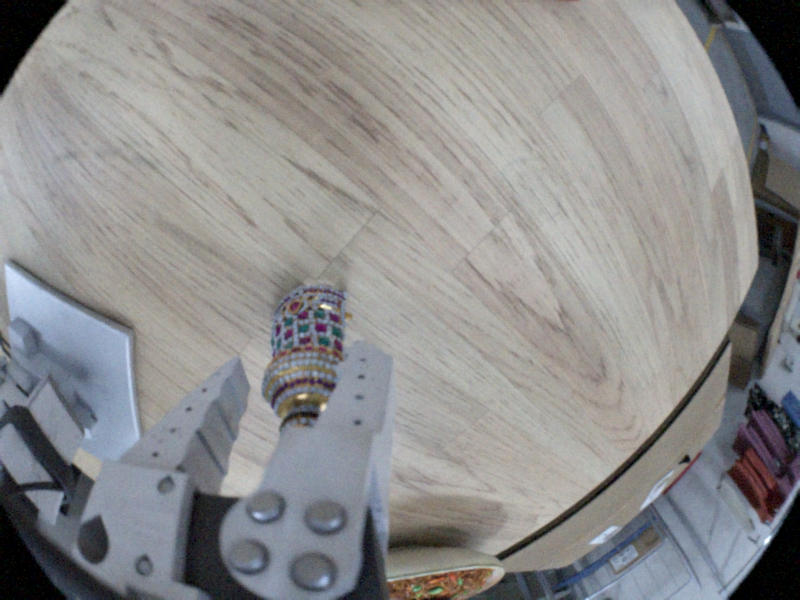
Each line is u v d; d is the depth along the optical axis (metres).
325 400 0.099
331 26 0.104
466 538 0.292
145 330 0.144
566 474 0.271
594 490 0.323
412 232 0.150
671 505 1.226
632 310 0.196
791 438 0.378
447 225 0.151
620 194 0.158
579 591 1.280
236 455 0.188
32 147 0.075
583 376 0.211
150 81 0.094
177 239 0.130
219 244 0.136
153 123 0.105
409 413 0.193
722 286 0.220
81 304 0.128
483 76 0.124
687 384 0.271
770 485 0.385
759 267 1.372
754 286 1.390
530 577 1.658
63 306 0.117
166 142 0.111
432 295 0.164
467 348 0.181
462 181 0.143
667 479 0.412
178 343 0.151
